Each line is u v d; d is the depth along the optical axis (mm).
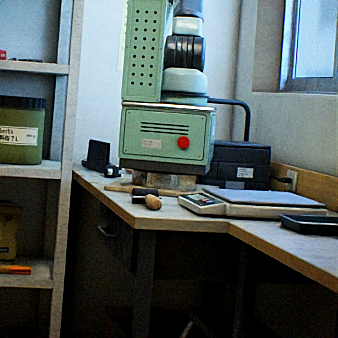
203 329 2364
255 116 3120
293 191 2642
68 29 3234
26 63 2858
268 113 2990
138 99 2494
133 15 2494
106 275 3350
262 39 3177
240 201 2057
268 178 2641
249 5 3260
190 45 2520
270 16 3176
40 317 3277
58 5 3272
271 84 3190
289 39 3164
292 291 2665
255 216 2061
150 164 2500
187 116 2468
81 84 3299
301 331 2570
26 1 3255
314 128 2591
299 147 2697
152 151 2491
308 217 2018
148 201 2133
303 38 3080
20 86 3269
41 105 3013
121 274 3358
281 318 2735
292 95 2782
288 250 1661
